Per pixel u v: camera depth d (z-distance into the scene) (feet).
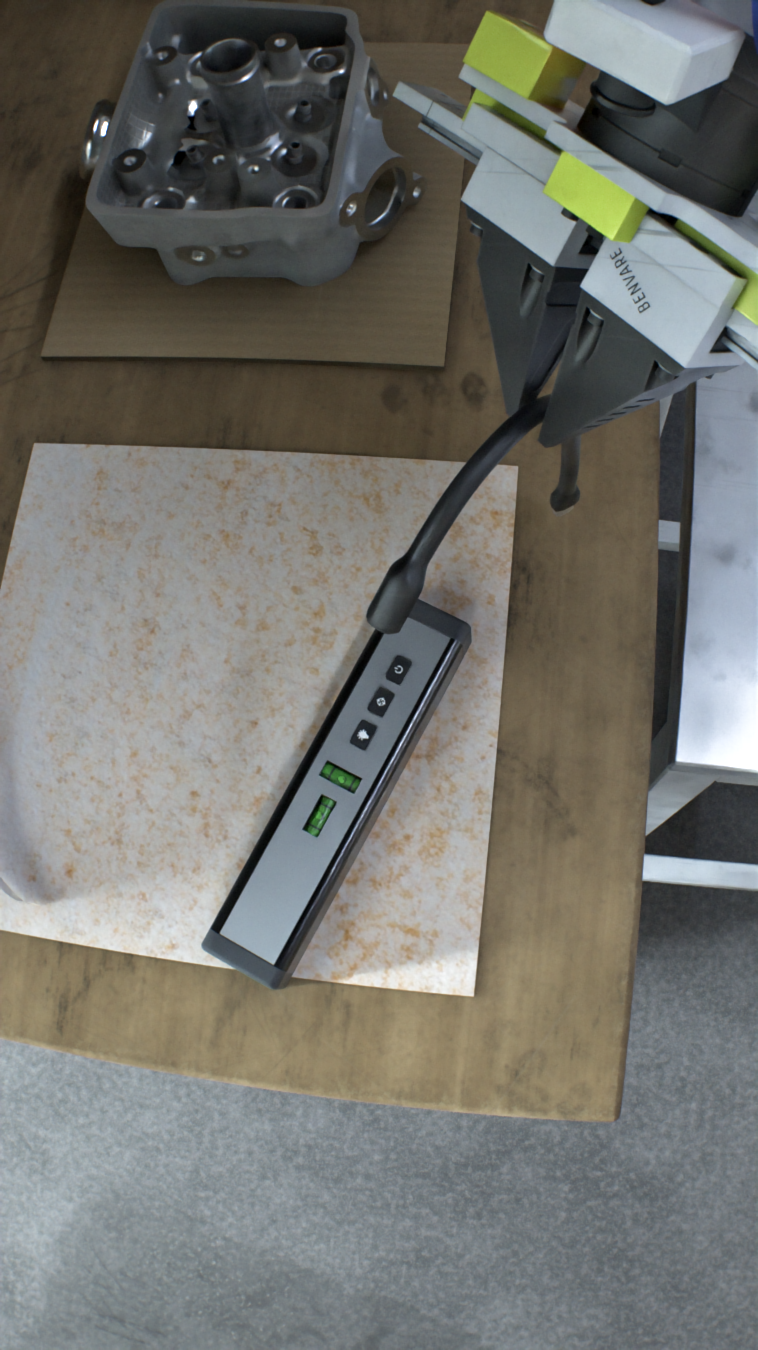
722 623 1.757
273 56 1.720
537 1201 3.990
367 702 1.544
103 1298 3.953
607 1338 3.773
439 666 1.551
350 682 1.555
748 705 1.713
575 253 1.041
